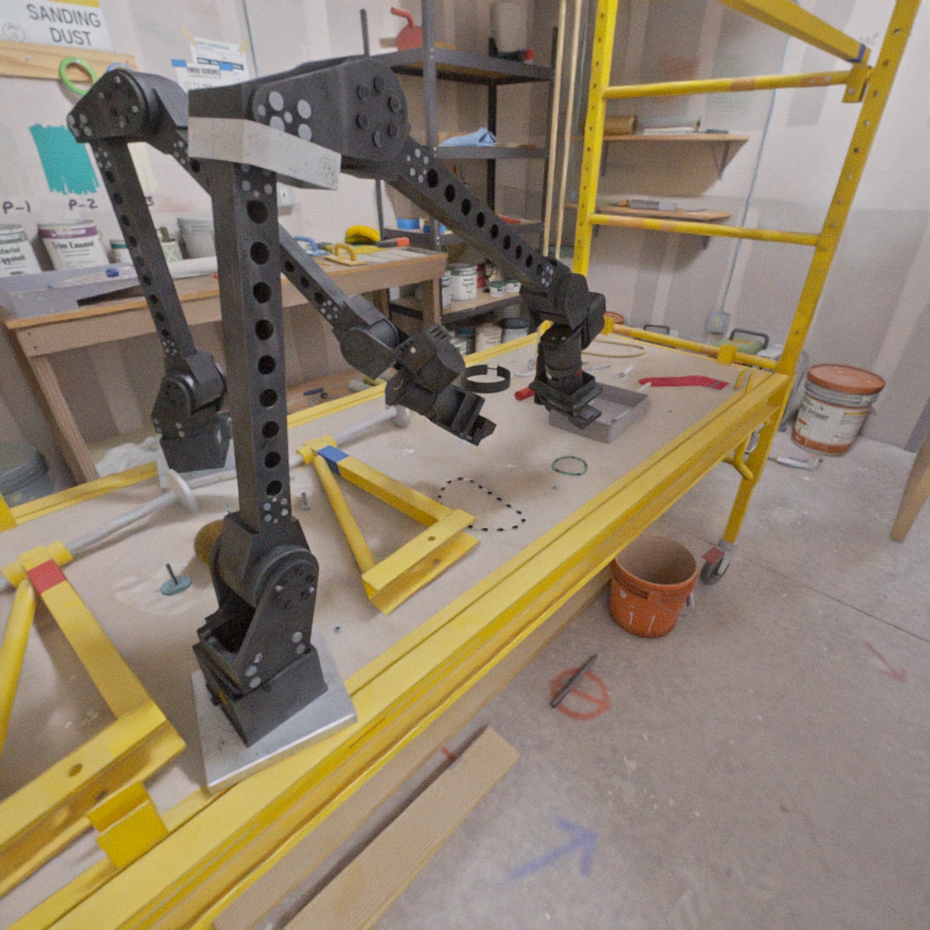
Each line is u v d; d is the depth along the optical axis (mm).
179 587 703
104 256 1907
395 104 387
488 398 1265
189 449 908
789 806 1193
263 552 464
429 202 487
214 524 703
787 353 1394
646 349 1561
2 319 1485
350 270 2156
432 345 677
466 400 758
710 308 3042
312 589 489
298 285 705
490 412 1196
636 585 1498
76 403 2148
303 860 1060
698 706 1407
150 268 764
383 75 374
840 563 1907
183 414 863
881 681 1479
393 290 3087
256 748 500
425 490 918
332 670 576
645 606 1527
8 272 1707
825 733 1344
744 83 1242
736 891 1054
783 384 1387
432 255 2447
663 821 1163
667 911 1025
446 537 711
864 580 1832
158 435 2163
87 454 1752
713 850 1116
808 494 2295
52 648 620
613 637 1605
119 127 642
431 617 666
